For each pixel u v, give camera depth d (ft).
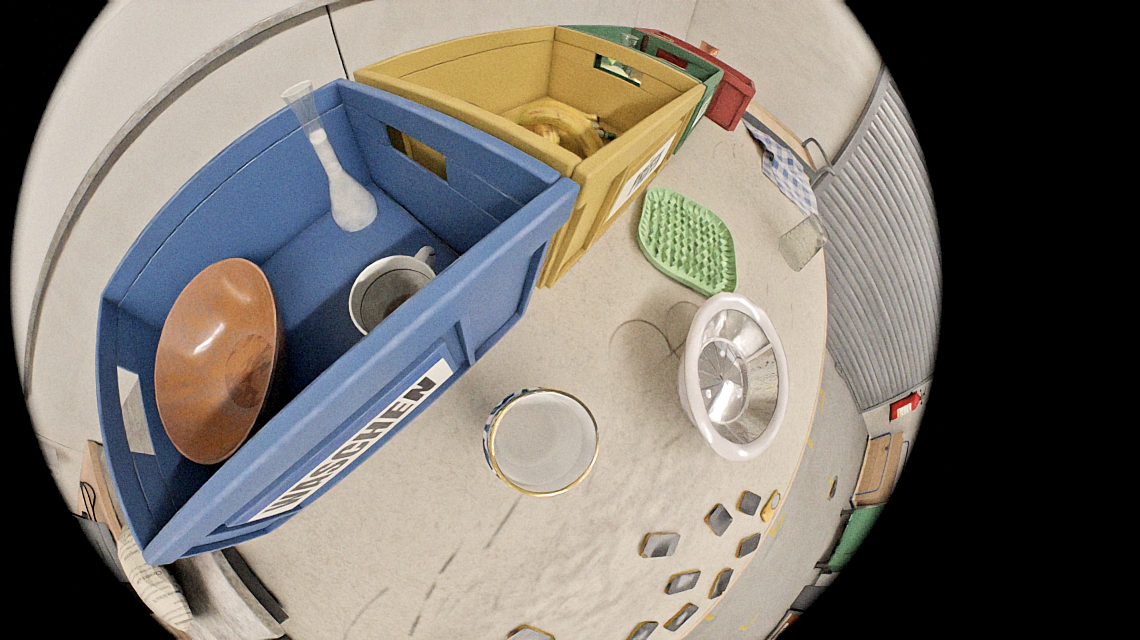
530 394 0.533
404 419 0.713
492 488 0.659
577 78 1.343
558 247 0.711
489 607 0.450
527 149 0.505
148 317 0.597
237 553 0.417
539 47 1.226
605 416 0.741
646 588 0.415
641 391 0.768
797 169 1.404
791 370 0.707
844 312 2.416
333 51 0.746
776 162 1.385
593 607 0.412
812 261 0.986
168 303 0.671
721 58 2.611
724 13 1.831
